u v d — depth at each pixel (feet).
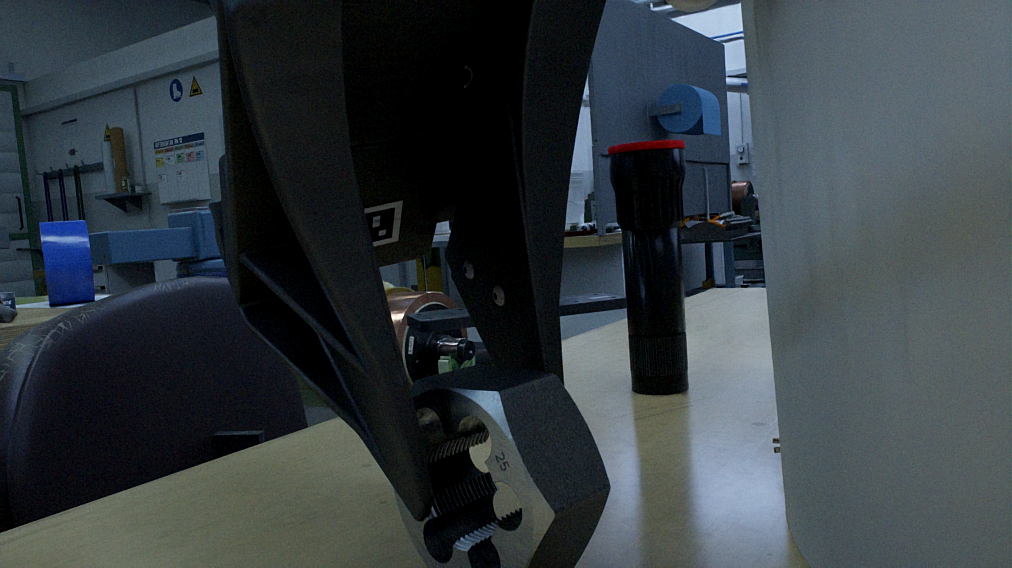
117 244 3.424
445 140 0.669
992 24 0.366
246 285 0.664
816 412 0.549
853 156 0.463
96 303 1.481
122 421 1.460
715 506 0.739
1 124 24.404
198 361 1.798
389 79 0.587
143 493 0.906
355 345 0.597
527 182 0.606
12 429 1.205
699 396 1.175
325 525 0.764
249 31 0.454
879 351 0.463
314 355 0.666
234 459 1.019
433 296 6.954
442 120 0.648
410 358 6.653
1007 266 0.375
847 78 0.460
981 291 0.390
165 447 1.591
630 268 1.204
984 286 0.388
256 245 0.632
